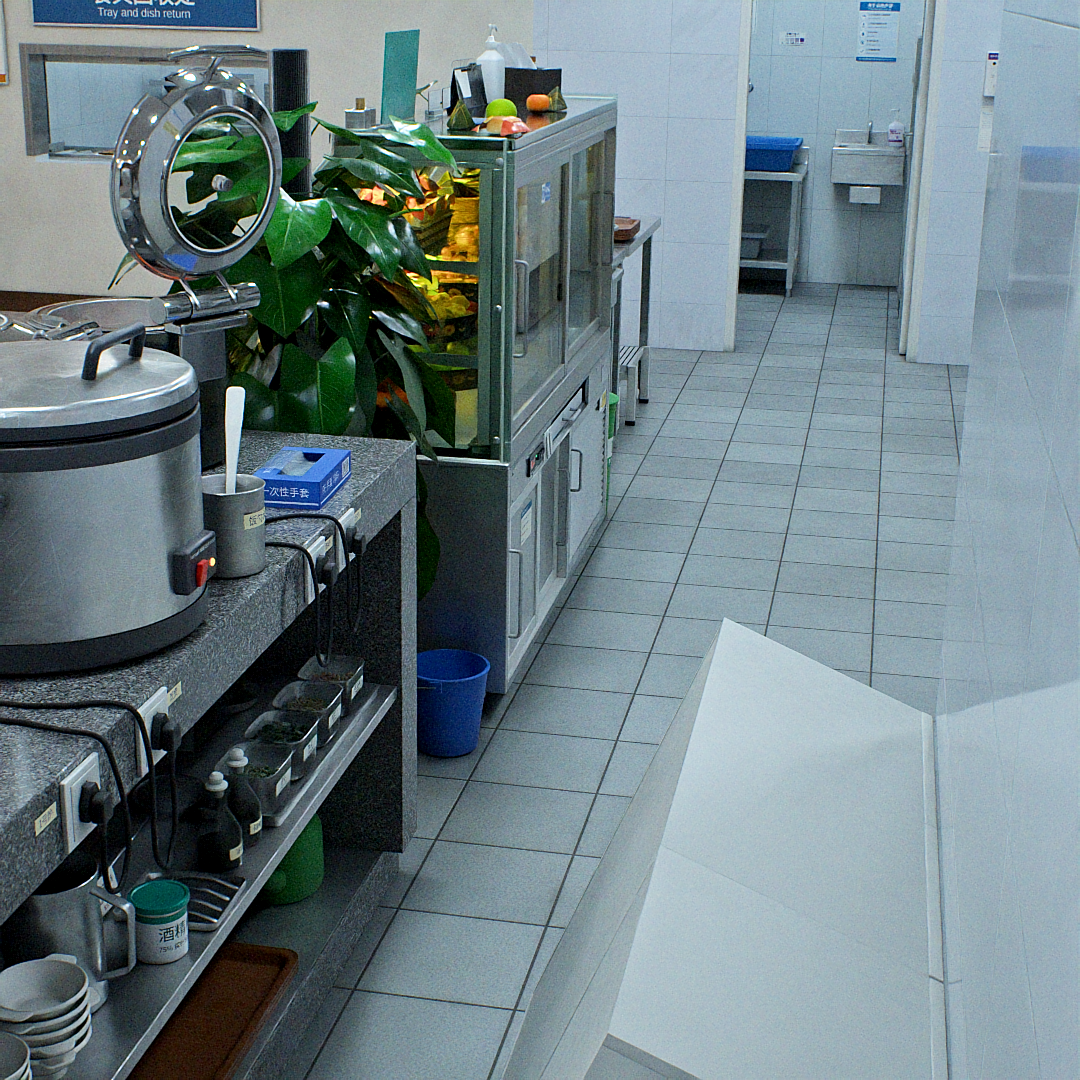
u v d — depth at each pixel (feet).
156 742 7.035
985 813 5.260
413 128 11.873
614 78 27.870
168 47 29.121
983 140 27.070
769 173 33.219
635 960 5.708
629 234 22.053
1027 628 4.431
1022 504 4.836
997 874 4.723
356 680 10.627
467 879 11.792
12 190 30.408
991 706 5.345
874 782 7.750
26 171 30.254
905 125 34.442
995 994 4.521
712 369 27.481
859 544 19.020
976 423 7.178
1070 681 3.491
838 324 31.323
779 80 34.649
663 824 6.771
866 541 19.127
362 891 11.007
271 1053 9.432
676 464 22.032
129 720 6.892
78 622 7.099
